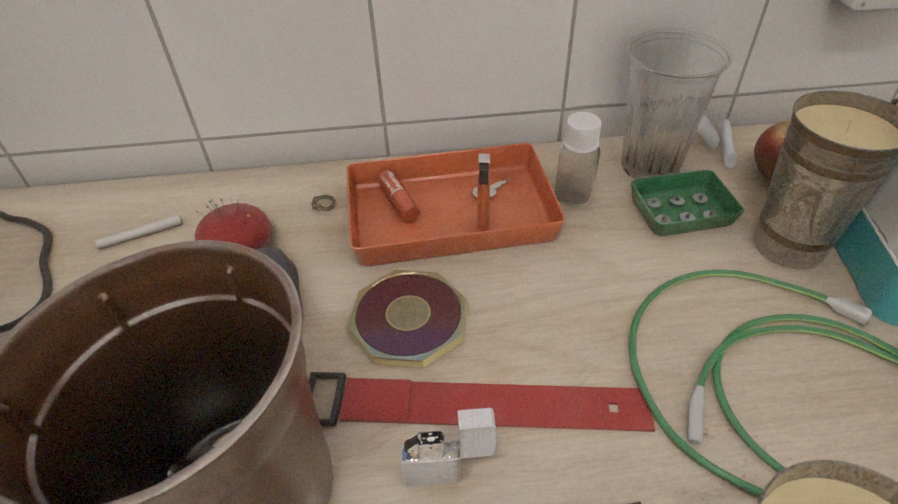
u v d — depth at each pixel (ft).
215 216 1.840
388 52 1.972
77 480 1.084
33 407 1.049
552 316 1.671
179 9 1.807
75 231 1.984
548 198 1.946
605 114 2.232
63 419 1.097
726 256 1.820
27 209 2.074
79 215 2.043
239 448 0.874
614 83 2.145
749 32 2.063
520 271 1.798
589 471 1.349
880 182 1.536
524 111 2.185
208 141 2.131
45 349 1.079
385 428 1.439
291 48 1.928
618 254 1.838
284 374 0.909
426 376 1.541
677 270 1.784
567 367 1.549
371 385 1.509
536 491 1.320
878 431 1.400
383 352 1.569
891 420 1.419
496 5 1.902
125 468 1.234
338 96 2.063
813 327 1.597
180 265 1.179
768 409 1.448
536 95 2.144
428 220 1.966
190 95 2.002
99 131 2.058
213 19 1.838
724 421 1.428
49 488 0.986
